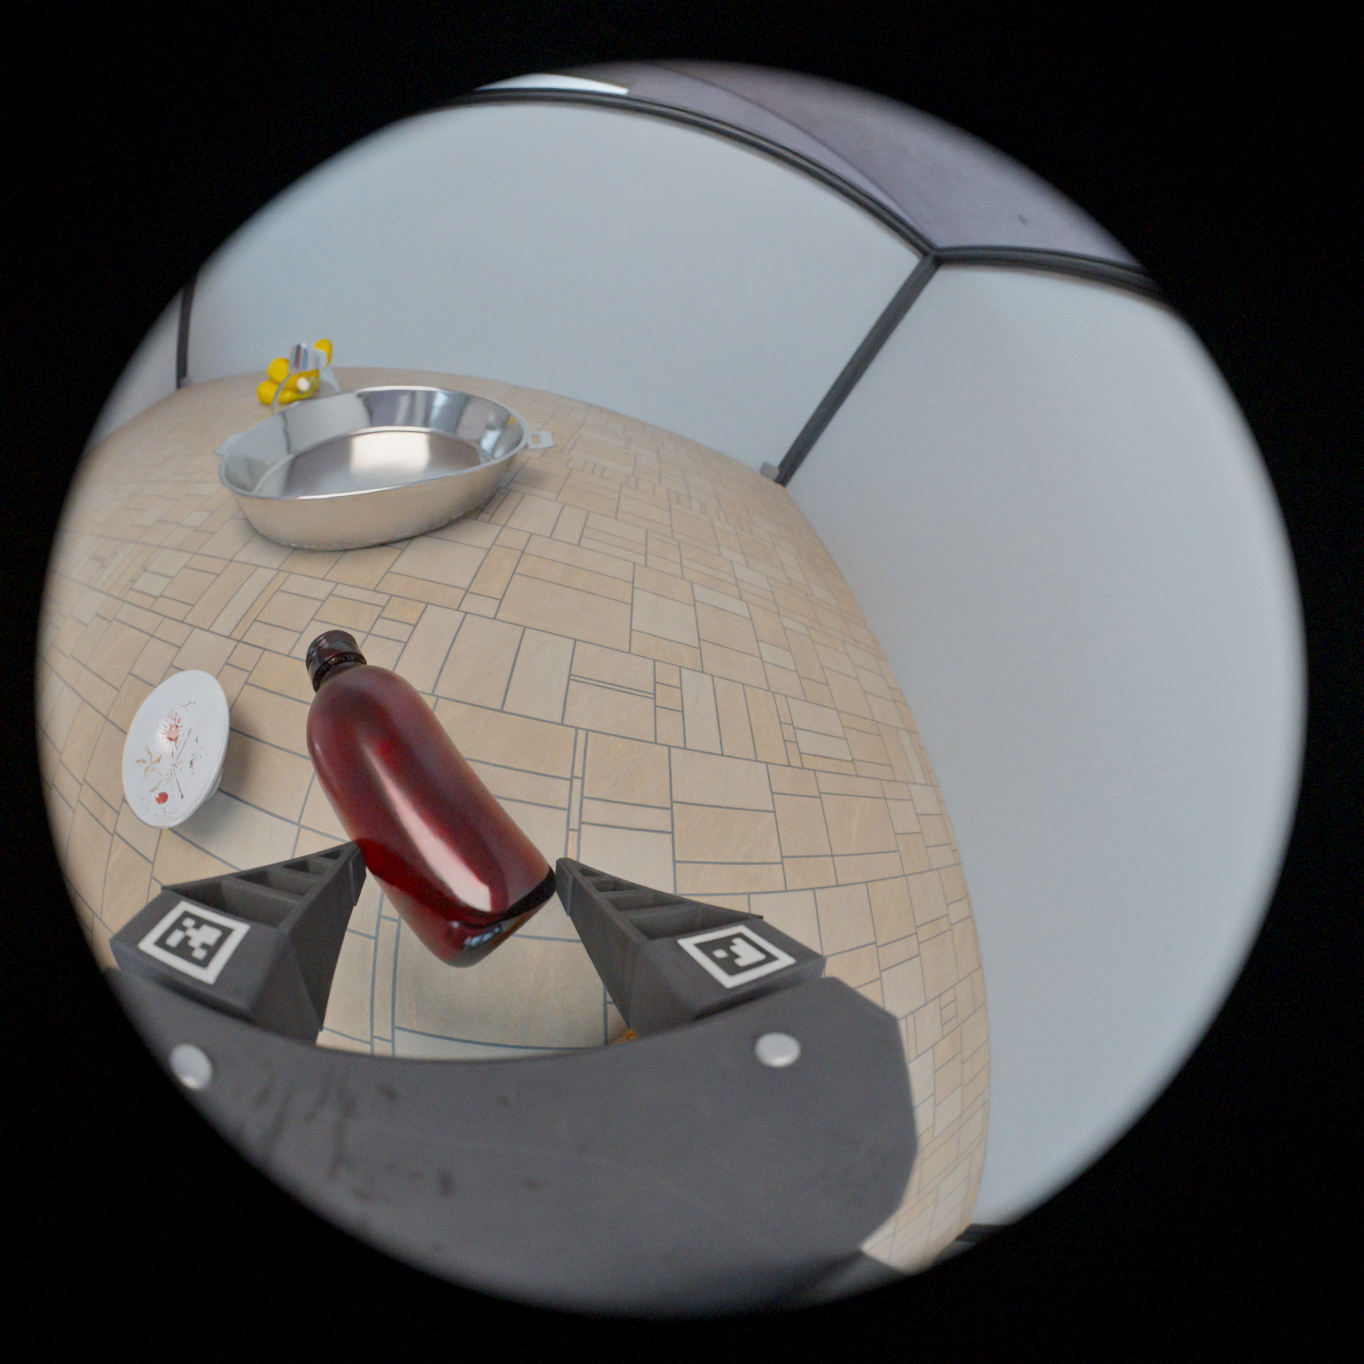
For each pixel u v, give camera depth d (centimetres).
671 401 58.7
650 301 42.5
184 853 5.9
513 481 31.0
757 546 43.3
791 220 27.3
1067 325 12.0
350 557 18.6
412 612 18.8
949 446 33.5
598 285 39.1
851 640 39.5
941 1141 8.6
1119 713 15.4
